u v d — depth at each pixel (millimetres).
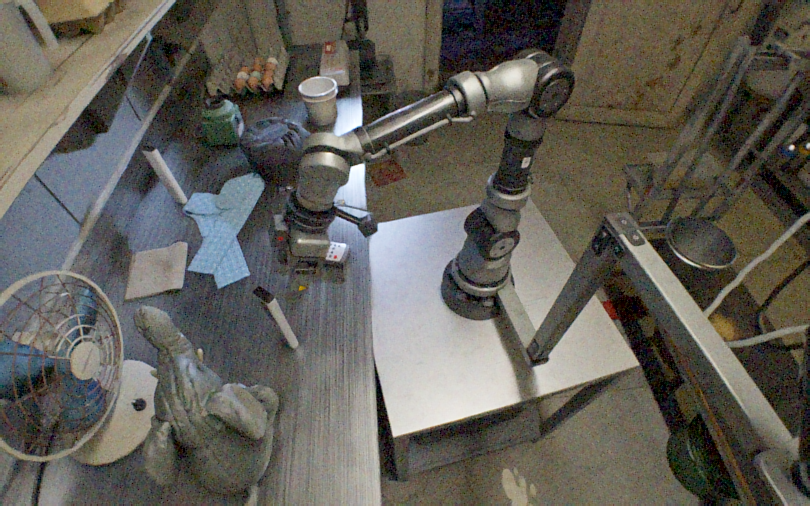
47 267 697
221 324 776
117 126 937
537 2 4198
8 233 617
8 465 564
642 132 2597
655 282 383
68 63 547
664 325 378
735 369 321
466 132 2635
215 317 786
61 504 570
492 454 1386
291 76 1422
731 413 312
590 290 523
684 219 1300
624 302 1744
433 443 1283
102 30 620
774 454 274
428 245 1017
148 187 1053
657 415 1440
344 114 1243
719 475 1091
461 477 1342
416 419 743
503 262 769
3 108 472
